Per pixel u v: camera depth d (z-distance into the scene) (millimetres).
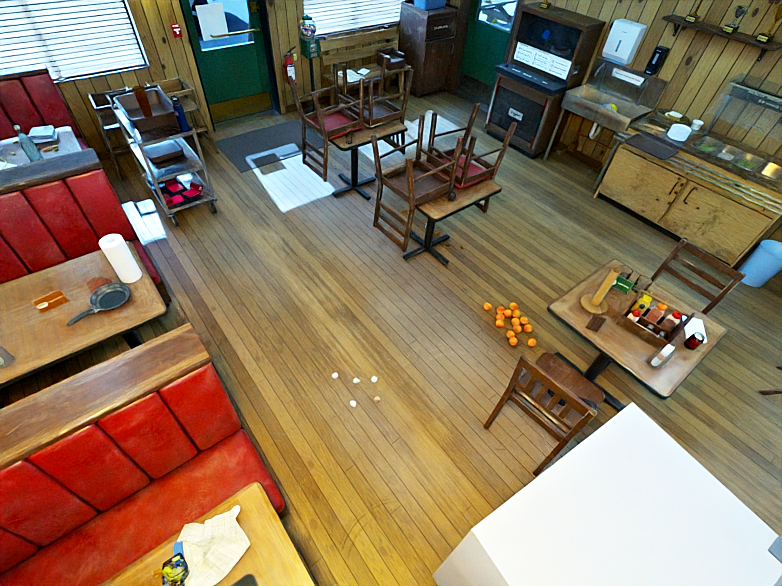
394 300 3423
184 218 4000
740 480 2562
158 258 3612
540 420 2332
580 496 1487
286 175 4599
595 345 2291
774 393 2921
